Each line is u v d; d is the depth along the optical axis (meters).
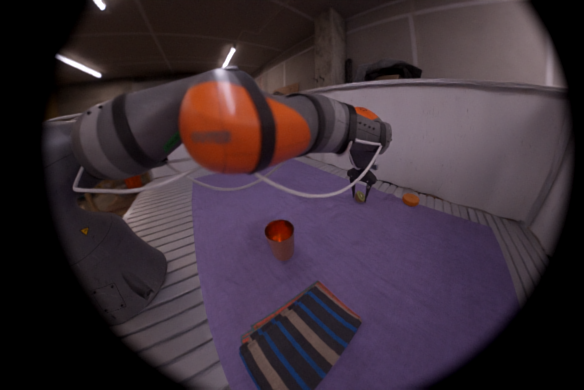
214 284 0.220
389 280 0.235
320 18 1.344
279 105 0.166
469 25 0.539
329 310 0.185
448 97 0.434
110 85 1.421
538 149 0.171
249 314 0.170
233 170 0.149
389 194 0.615
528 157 0.203
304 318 0.170
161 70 2.076
